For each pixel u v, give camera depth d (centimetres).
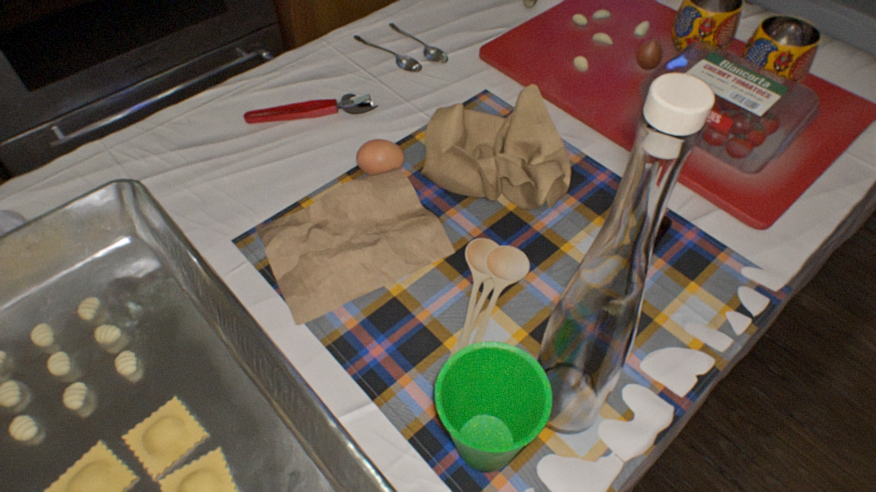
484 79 83.3
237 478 49.1
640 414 52.6
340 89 81.9
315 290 60.1
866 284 171.8
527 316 59.1
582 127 77.0
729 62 72.2
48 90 161.9
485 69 84.8
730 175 69.6
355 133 76.2
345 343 57.2
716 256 63.7
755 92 68.6
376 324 58.5
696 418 146.7
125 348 56.6
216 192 69.7
